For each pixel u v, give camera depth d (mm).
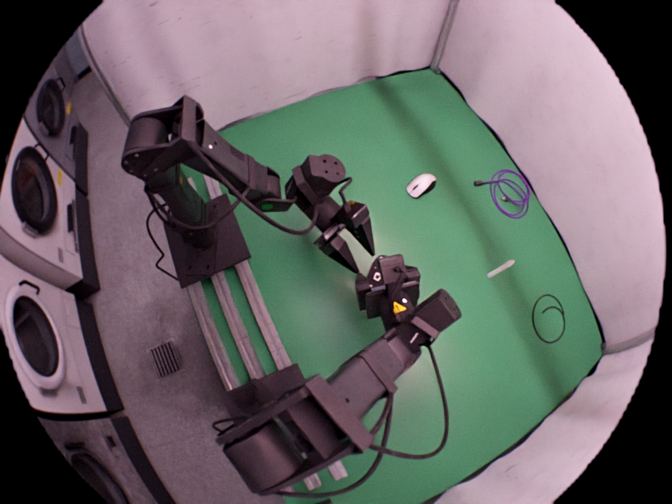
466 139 925
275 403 285
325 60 853
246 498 1314
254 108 917
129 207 1844
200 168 452
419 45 912
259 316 715
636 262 520
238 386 665
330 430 289
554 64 560
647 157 358
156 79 644
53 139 1377
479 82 872
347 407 288
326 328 739
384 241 809
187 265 733
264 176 560
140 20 459
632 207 498
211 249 747
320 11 674
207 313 714
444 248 806
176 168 478
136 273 1705
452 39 884
